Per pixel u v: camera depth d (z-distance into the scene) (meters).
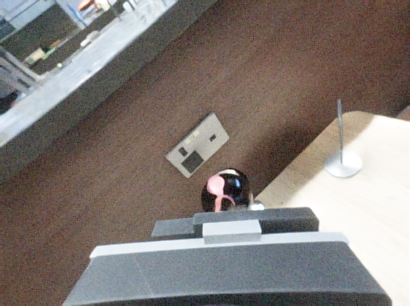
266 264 0.073
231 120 0.409
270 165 0.555
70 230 0.337
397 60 0.640
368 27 0.498
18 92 5.229
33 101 0.286
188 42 0.298
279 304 0.067
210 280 0.070
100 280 0.075
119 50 0.239
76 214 0.329
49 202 0.300
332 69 0.502
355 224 0.392
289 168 0.514
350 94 0.598
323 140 0.516
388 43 0.572
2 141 0.228
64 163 0.286
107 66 0.239
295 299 0.066
